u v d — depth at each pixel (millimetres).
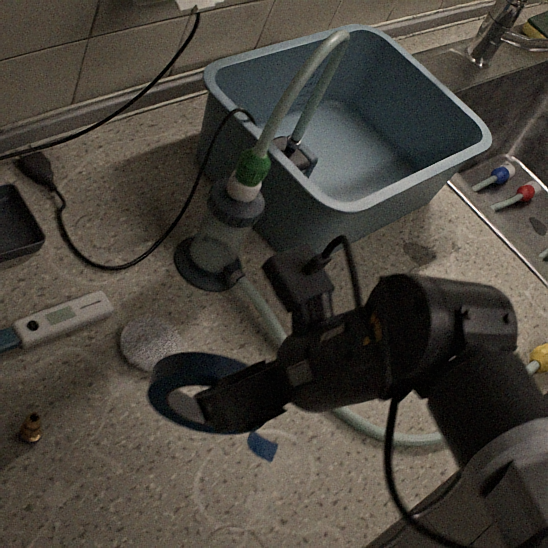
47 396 854
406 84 1230
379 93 1265
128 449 850
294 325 586
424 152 1245
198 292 1002
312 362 559
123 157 1093
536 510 413
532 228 1753
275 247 1076
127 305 957
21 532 758
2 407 829
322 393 564
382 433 951
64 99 1055
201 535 819
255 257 1065
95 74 1059
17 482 787
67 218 1002
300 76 859
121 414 871
